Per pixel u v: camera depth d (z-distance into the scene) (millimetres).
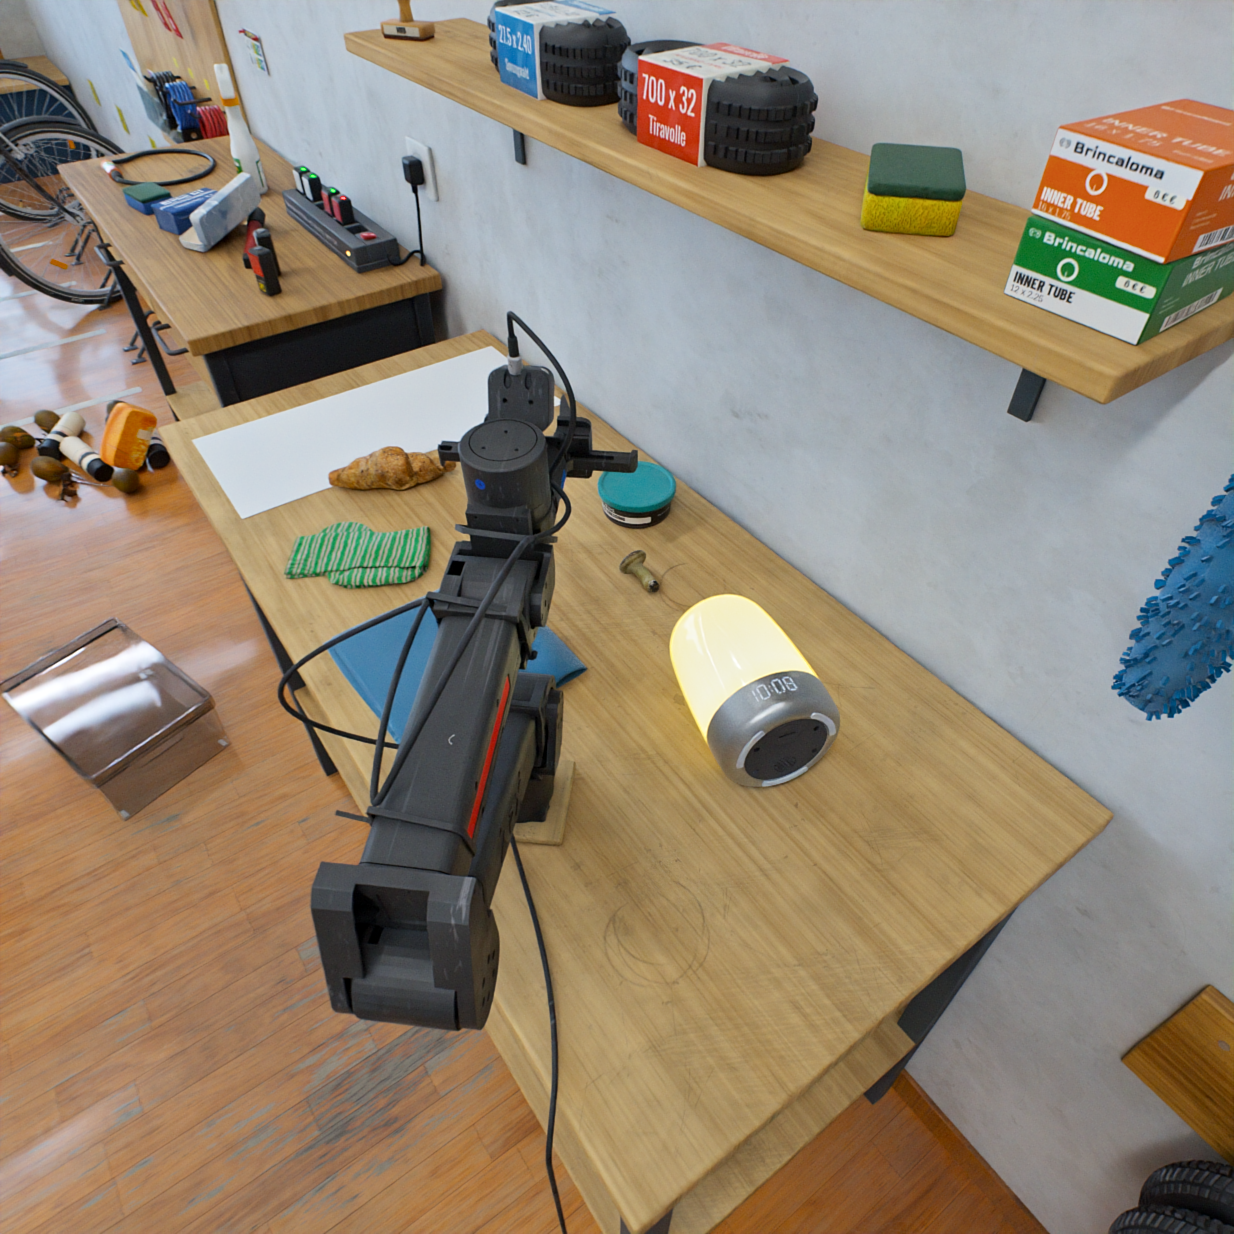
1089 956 904
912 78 663
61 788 1811
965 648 867
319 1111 1371
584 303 1195
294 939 1574
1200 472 608
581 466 719
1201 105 491
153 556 2352
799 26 727
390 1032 1457
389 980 471
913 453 818
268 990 1508
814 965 682
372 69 1443
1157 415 616
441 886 441
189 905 1622
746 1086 619
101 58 3455
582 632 948
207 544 2388
